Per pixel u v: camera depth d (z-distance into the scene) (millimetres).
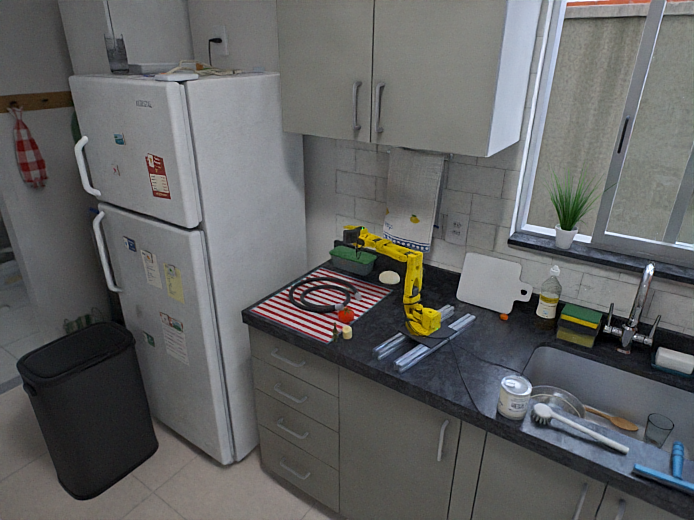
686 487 979
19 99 2291
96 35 1907
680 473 1009
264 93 1683
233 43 2029
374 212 1900
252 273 1870
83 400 1823
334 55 1390
